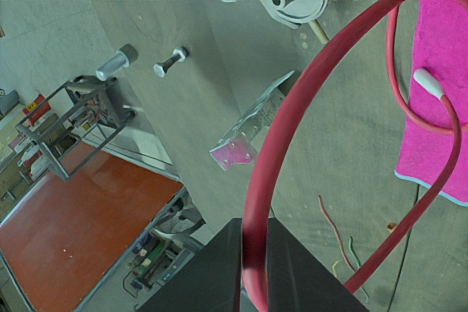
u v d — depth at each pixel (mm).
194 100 472
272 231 82
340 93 316
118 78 2549
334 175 405
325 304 53
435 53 218
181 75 449
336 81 309
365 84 291
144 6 391
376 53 262
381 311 595
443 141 268
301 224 535
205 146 544
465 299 401
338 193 424
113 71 455
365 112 312
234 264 68
